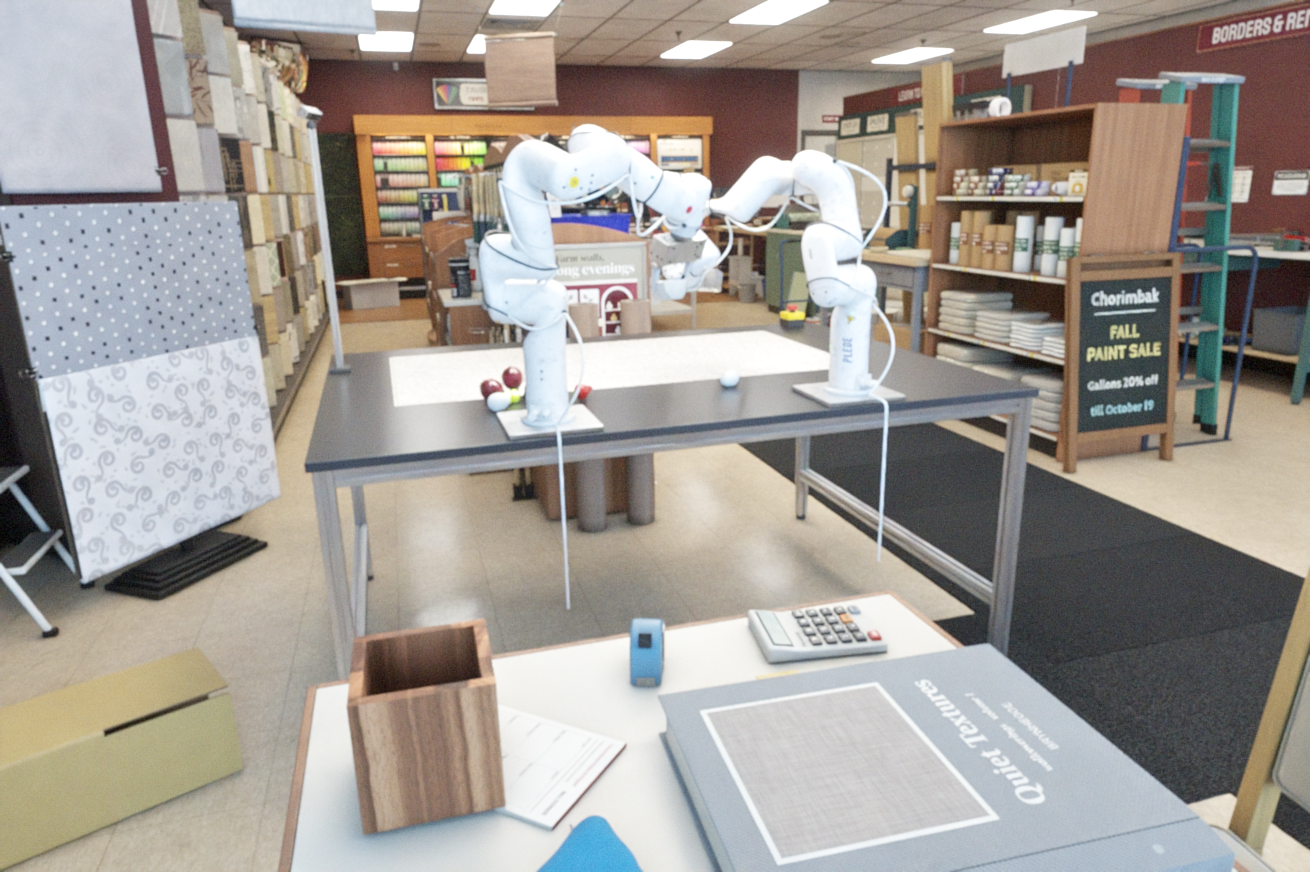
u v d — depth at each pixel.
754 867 0.690
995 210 5.167
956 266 4.914
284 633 2.752
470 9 8.115
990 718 0.876
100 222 2.780
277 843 1.858
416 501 3.912
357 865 0.767
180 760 1.990
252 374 3.393
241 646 2.677
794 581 3.046
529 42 8.012
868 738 0.847
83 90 2.953
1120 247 4.063
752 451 4.538
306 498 3.978
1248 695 2.313
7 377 3.142
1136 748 2.106
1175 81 4.201
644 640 1.021
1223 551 3.210
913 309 5.289
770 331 3.221
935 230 5.084
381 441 1.881
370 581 3.111
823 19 8.927
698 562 3.216
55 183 2.912
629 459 3.518
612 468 3.657
